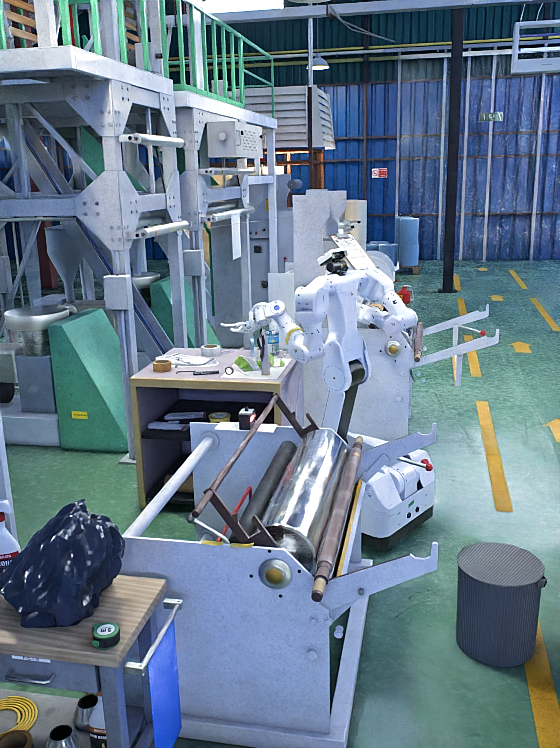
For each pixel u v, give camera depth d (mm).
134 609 1991
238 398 4377
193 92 5485
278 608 2183
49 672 1889
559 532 3628
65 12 3560
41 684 1856
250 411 3121
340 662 2615
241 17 7762
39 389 4972
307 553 2240
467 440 4883
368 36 13657
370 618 2967
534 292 10576
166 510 3965
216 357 4134
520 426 5124
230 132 5731
